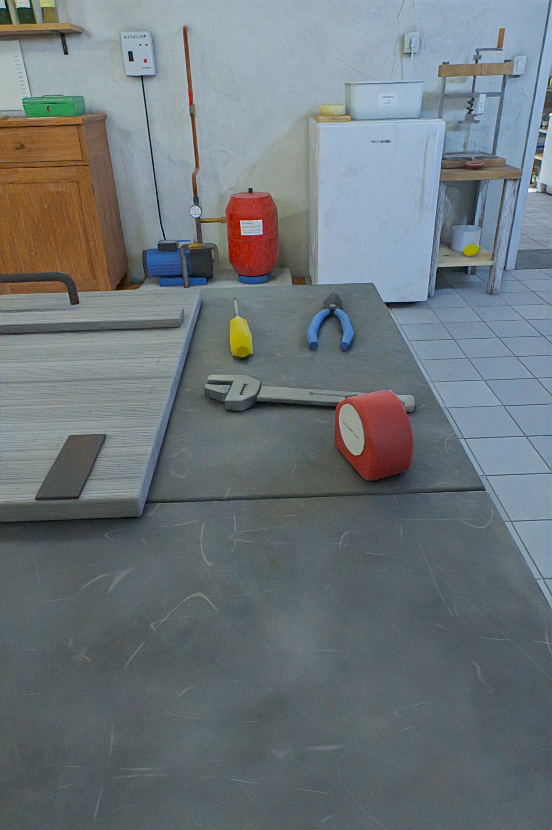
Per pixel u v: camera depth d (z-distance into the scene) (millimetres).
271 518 395
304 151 3046
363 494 417
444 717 269
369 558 359
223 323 718
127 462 424
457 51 2835
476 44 2822
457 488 418
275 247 2962
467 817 232
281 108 2941
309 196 3111
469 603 326
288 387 563
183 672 293
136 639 311
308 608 326
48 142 2605
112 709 277
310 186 3012
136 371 558
